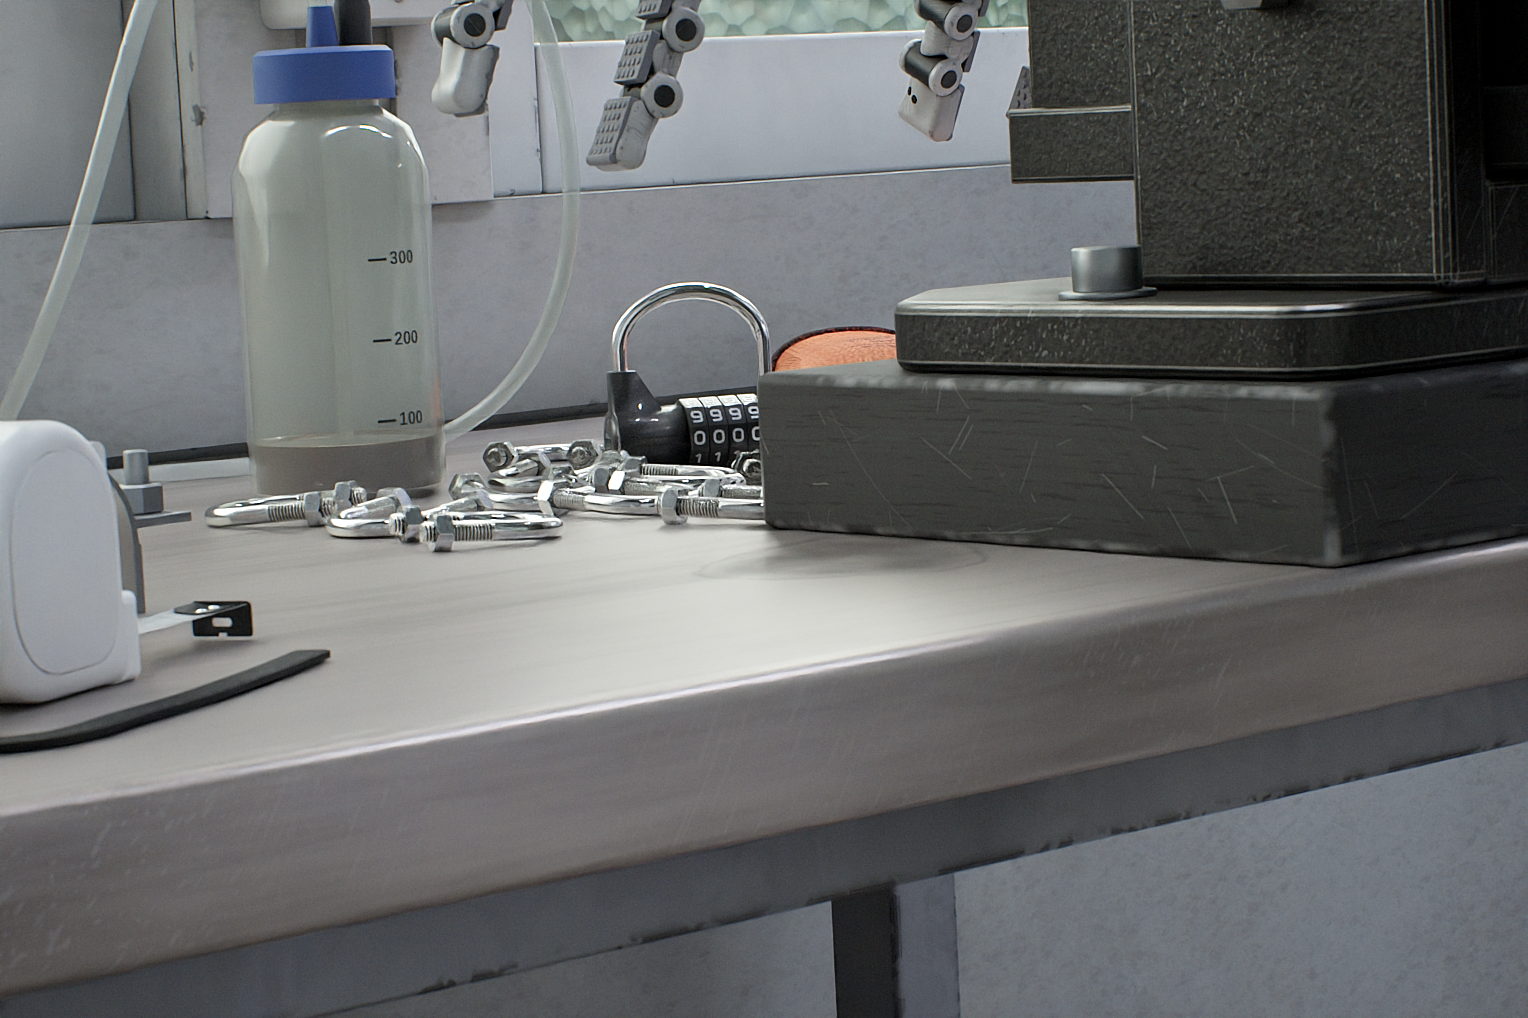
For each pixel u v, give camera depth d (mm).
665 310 1785
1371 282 1115
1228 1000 2059
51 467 919
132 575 1094
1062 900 1973
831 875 1000
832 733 930
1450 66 1090
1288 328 1074
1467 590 1085
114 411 1595
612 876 952
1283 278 1139
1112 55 1227
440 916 918
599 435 1641
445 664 958
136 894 804
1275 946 2082
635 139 1312
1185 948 2035
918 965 1761
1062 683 981
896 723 944
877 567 1116
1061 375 1145
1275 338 1076
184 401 1617
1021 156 1248
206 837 815
